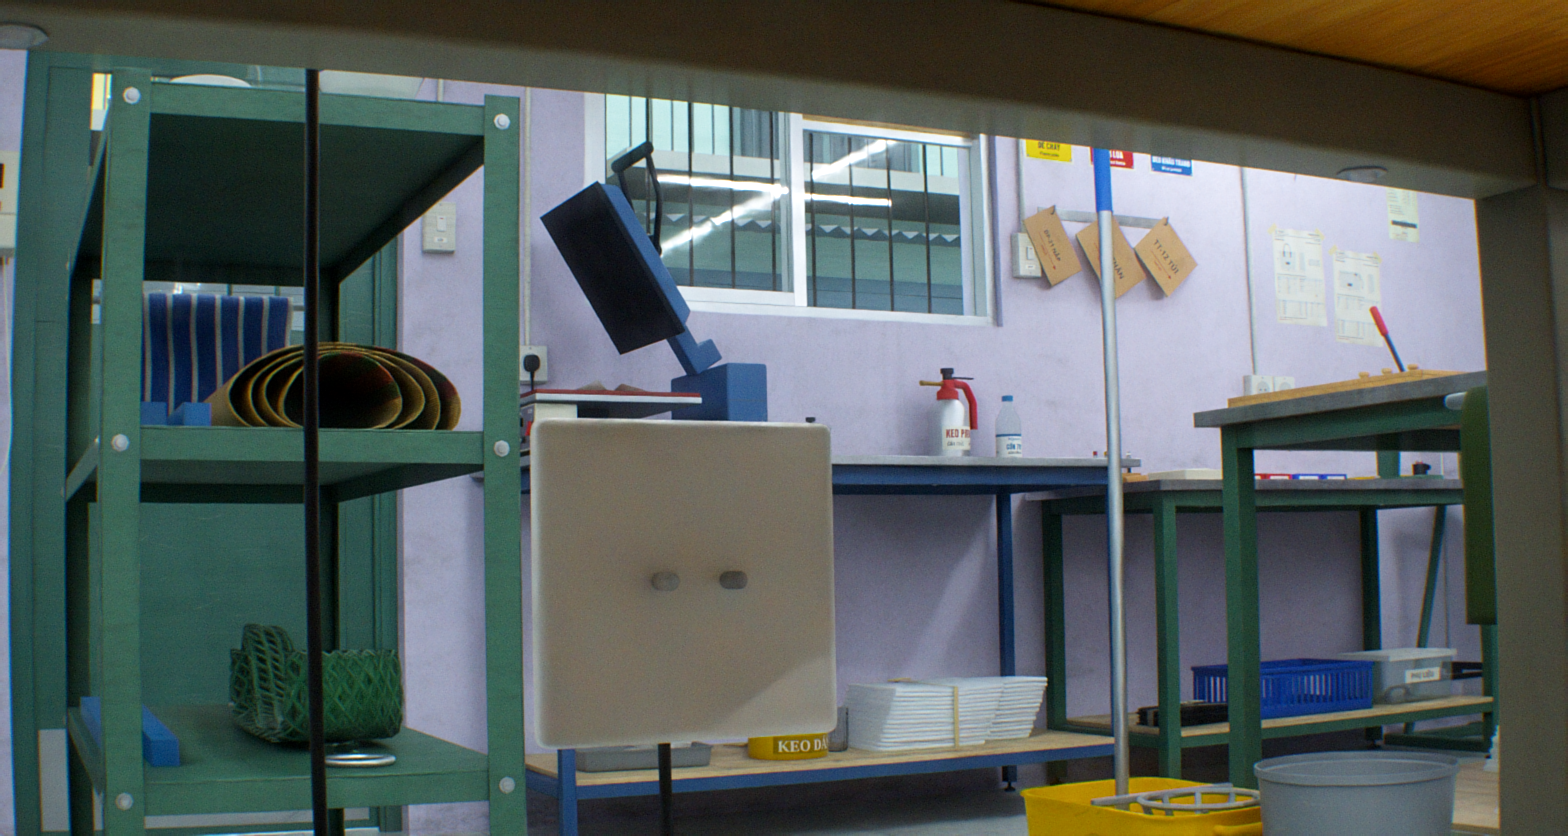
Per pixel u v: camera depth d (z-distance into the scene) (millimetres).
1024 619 4619
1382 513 5230
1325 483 4345
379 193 1927
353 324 4012
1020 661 4602
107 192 1426
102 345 1415
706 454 450
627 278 3814
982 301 4711
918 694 3920
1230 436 2809
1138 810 2708
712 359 3952
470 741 3943
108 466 1408
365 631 3960
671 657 440
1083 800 2679
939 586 4514
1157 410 4874
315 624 407
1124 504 4290
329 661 1670
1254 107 444
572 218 3878
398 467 1994
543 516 430
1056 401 4725
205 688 3788
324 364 1733
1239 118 441
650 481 442
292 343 3945
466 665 3956
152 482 2242
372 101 1538
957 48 405
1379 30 439
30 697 3596
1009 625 4510
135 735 1398
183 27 331
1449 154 476
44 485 3672
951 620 4521
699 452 449
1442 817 2104
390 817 3914
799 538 459
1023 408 4676
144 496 2260
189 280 2310
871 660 4409
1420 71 477
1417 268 5396
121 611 1402
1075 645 4683
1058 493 4498
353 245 2228
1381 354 5287
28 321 3657
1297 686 4732
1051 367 4727
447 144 1716
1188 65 435
